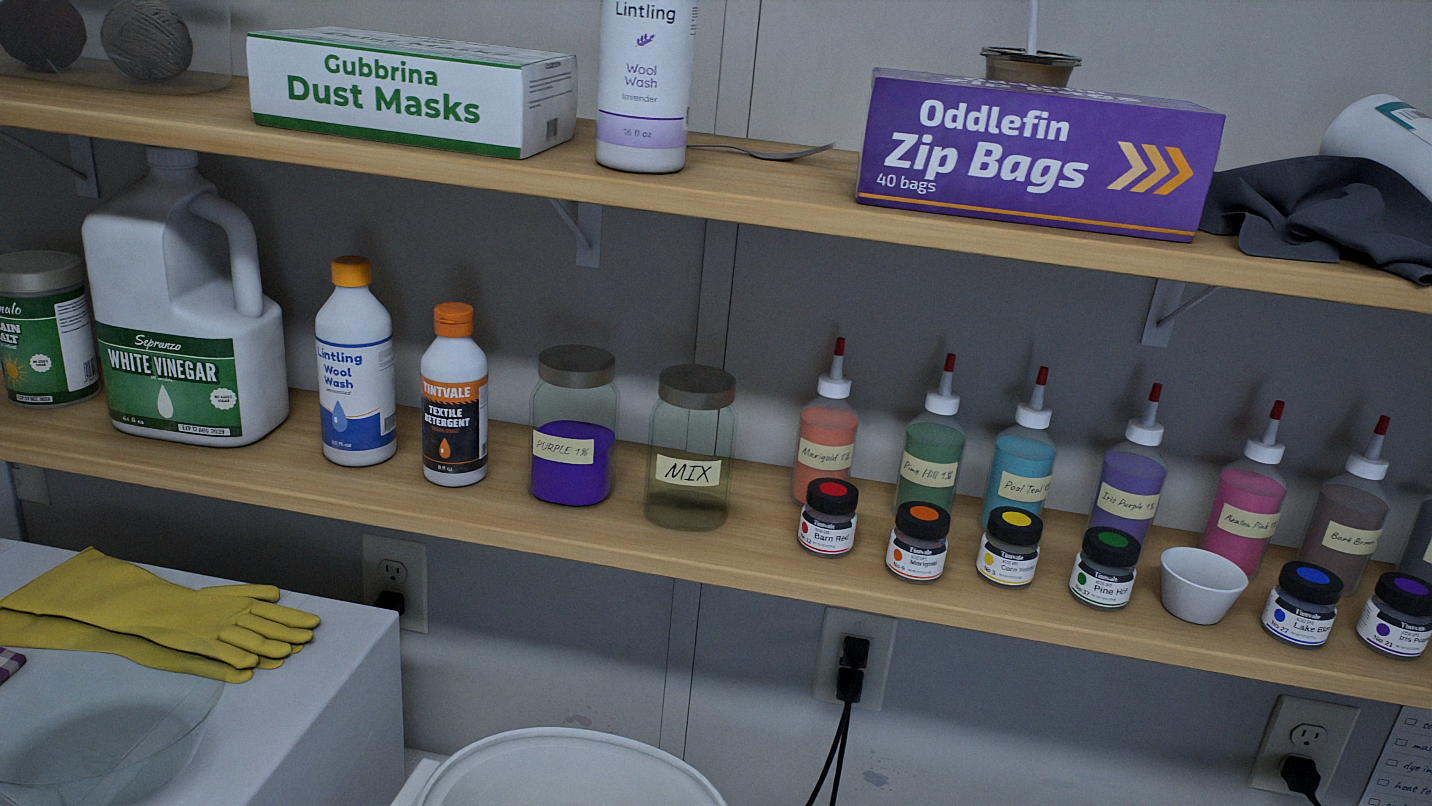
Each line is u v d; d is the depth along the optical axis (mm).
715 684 1169
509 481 964
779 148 892
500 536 888
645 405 1050
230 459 953
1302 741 1064
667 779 1036
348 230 1031
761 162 821
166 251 896
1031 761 1137
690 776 1031
